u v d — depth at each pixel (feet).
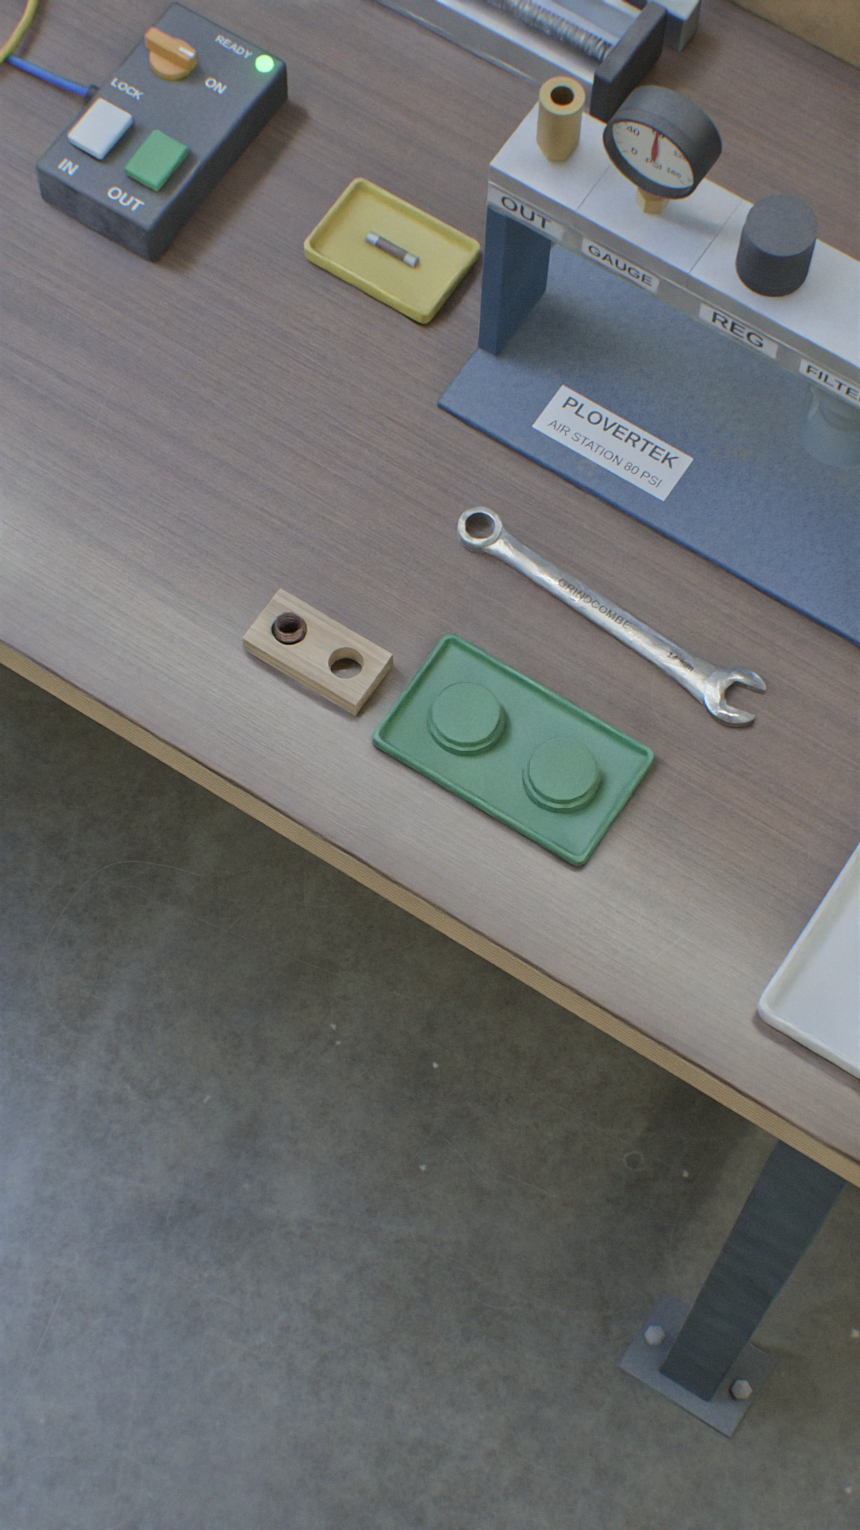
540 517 4.855
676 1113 7.377
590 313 4.985
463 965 7.518
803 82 5.199
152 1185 7.281
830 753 4.701
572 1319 7.172
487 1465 7.032
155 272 5.023
